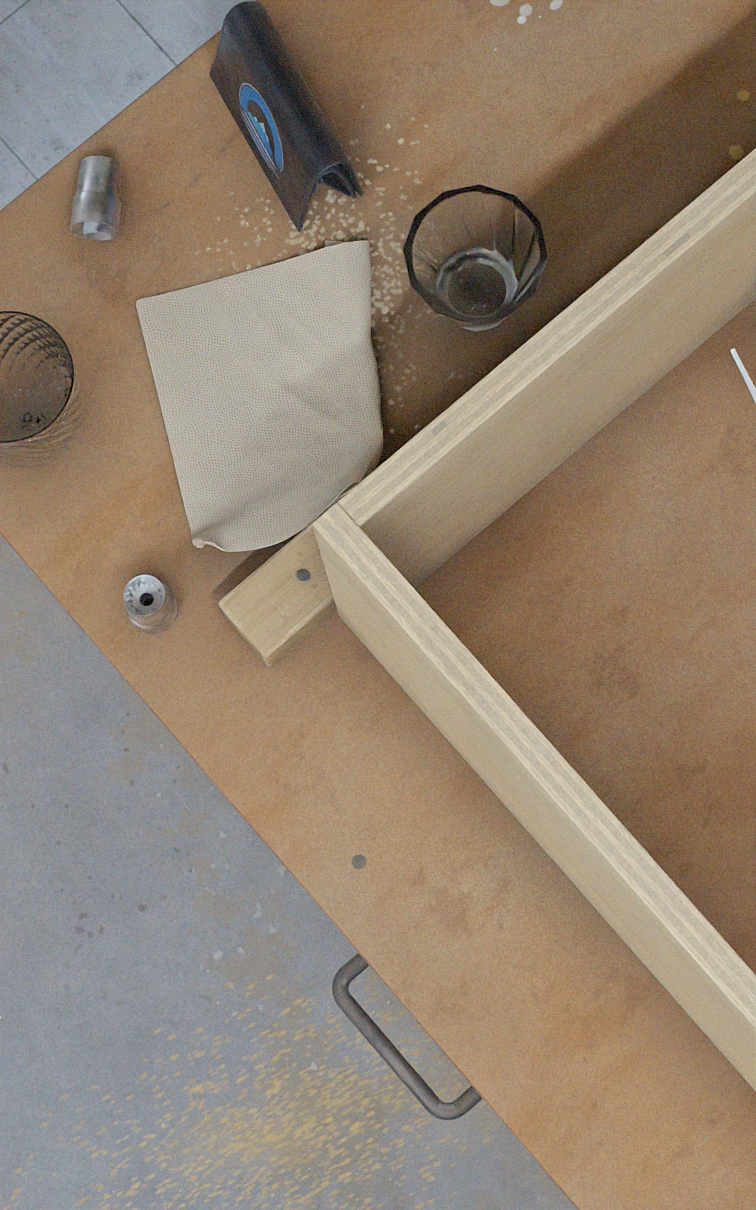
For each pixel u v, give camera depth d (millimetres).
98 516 1833
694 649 1800
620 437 1828
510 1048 1757
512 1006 1762
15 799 2691
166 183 1874
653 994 1760
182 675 1811
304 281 1851
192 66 1889
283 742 1800
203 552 1825
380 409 1830
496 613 1810
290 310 1851
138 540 1829
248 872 2669
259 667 1810
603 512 1820
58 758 2697
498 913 1773
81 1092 2636
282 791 1794
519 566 1815
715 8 1882
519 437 1675
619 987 1762
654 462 1824
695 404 1831
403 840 1785
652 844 1778
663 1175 1739
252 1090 2630
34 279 1865
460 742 1739
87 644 2717
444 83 1879
